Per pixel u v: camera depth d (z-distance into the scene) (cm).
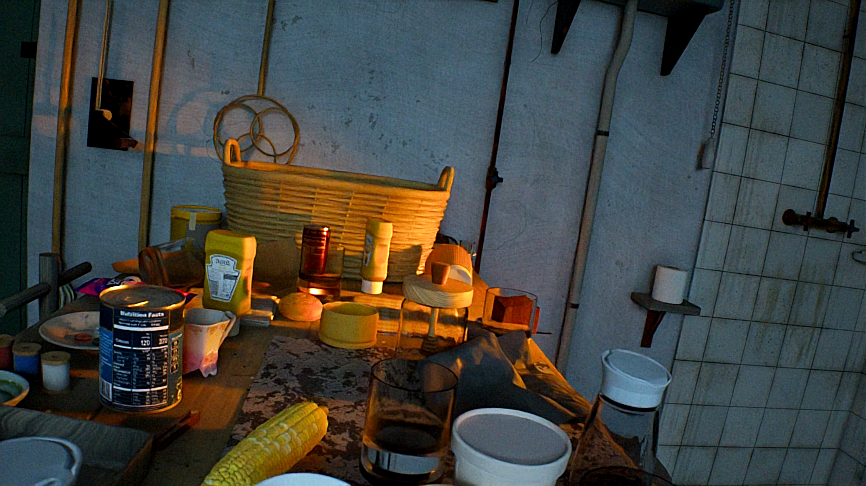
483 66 163.9
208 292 83.1
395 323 99.7
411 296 80.3
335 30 157.7
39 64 150.2
